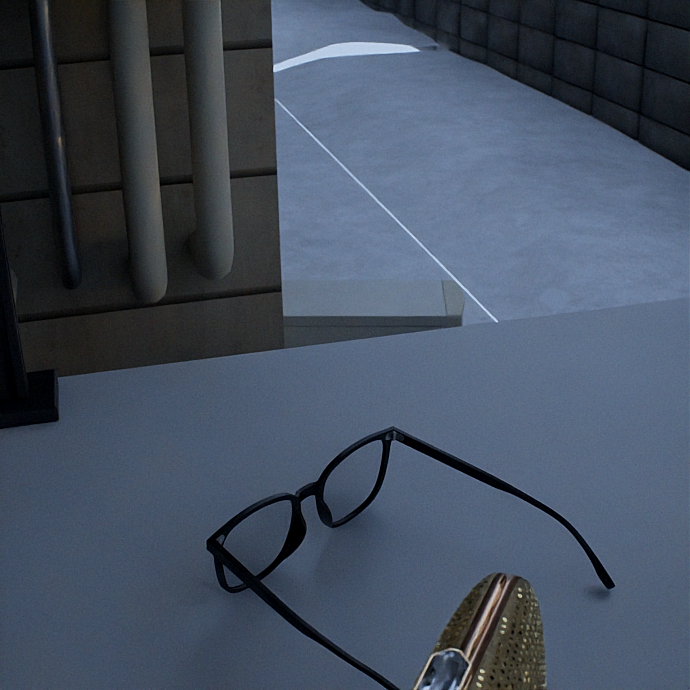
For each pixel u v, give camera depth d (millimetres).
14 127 1171
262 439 660
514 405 695
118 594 519
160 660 474
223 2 1176
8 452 647
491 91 5084
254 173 1274
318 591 521
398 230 3481
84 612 506
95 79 1174
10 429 673
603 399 701
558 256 3078
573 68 4713
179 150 1237
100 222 1247
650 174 3833
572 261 3032
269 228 1310
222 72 1093
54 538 563
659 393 707
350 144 4462
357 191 3891
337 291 2072
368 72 5601
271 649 482
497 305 2874
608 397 703
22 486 611
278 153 4413
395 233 3453
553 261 3052
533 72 5136
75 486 611
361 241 3386
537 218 3388
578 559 540
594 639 483
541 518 576
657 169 3902
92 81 1174
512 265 3093
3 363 676
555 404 695
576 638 484
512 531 565
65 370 1316
